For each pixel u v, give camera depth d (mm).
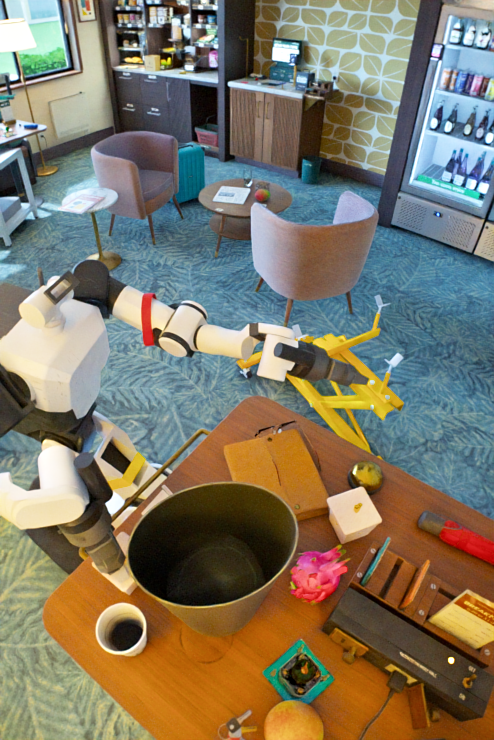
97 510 718
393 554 896
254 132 4543
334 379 1071
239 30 4134
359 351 2731
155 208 3516
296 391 2493
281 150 4486
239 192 3329
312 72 3995
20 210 3802
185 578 809
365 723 710
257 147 4640
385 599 829
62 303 935
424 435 2281
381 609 773
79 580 891
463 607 700
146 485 1117
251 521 798
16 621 1605
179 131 5130
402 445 2237
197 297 3095
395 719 712
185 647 805
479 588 878
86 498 684
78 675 1482
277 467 1055
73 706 1408
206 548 836
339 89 4206
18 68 4392
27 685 1446
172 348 1107
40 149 4670
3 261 3460
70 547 1668
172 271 3326
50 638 1569
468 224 3420
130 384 2515
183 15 4379
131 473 1318
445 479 2091
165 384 2519
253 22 4231
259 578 823
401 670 714
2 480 637
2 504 618
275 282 2678
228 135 4811
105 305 1128
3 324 958
